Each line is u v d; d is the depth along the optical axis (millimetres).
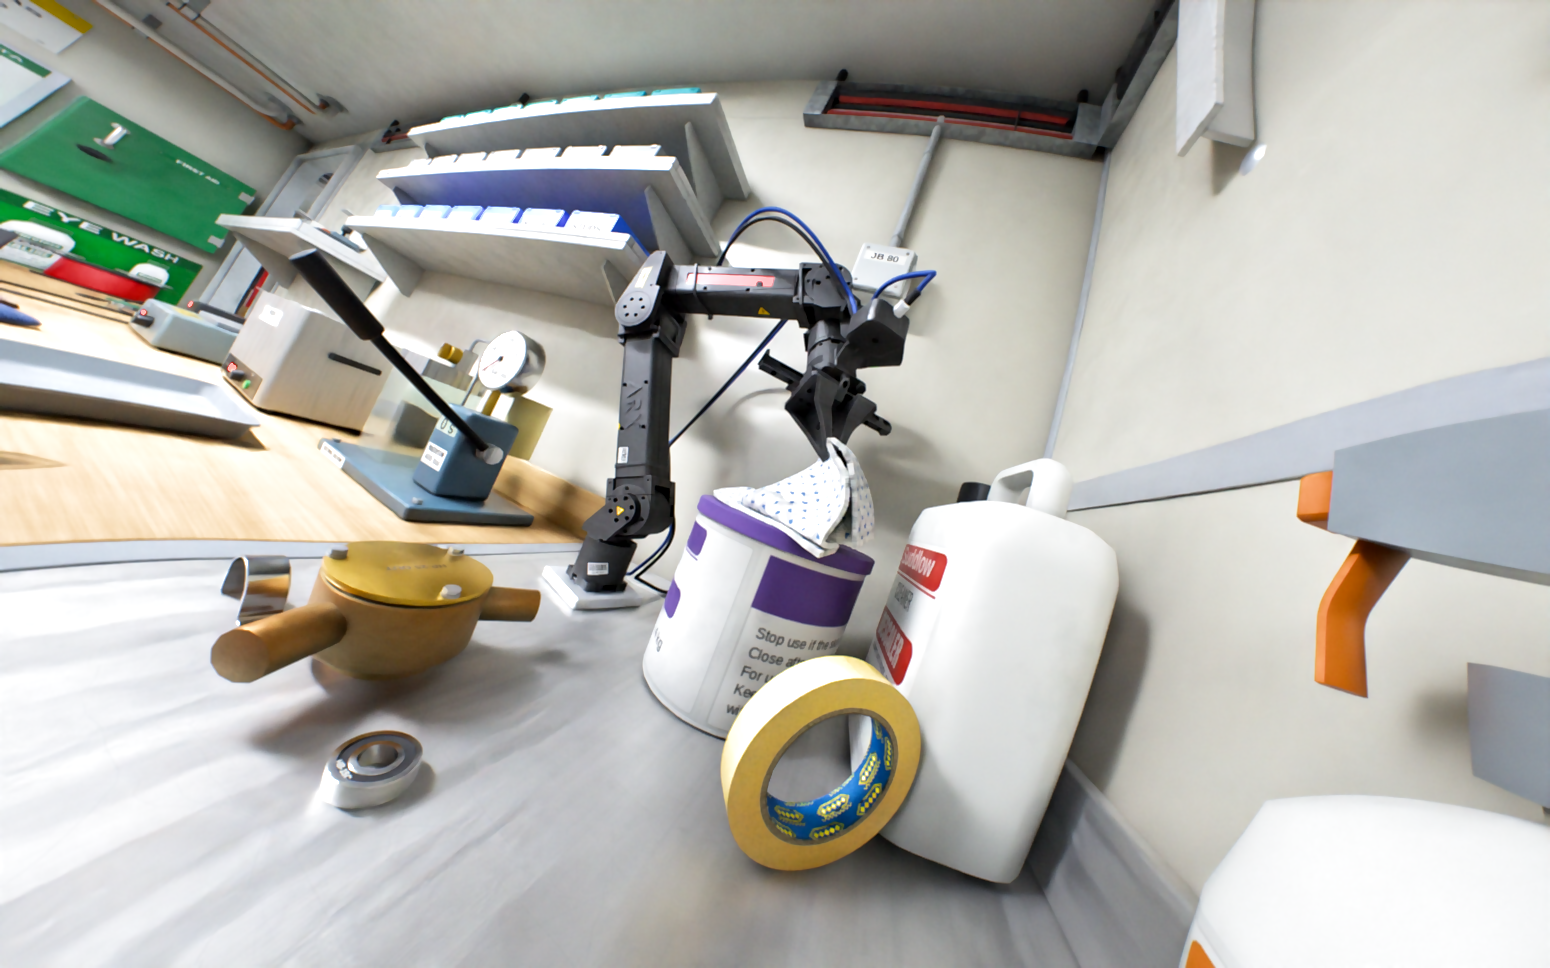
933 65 639
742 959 115
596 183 570
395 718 154
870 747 203
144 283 830
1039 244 550
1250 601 155
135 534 168
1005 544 214
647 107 551
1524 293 94
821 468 307
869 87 681
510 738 176
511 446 511
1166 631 201
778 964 117
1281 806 62
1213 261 248
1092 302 474
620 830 152
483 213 632
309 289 1107
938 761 195
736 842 152
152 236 1277
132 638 123
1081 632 199
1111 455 327
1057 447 453
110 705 104
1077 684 195
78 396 241
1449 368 101
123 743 97
